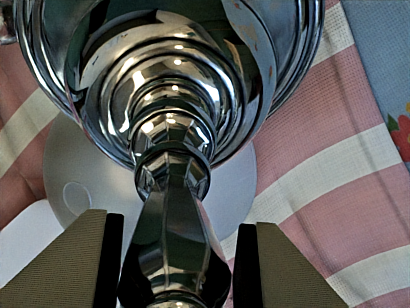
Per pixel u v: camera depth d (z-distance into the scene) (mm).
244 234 128
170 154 146
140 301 121
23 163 523
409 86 390
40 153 514
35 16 199
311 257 436
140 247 125
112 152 174
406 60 388
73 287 113
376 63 395
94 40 168
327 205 424
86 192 414
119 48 166
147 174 147
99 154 411
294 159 427
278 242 126
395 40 388
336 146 414
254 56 170
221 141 171
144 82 164
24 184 527
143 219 133
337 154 415
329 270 433
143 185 148
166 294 119
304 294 116
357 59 398
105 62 167
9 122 521
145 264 122
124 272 124
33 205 494
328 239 429
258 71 170
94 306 113
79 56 171
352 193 416
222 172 422
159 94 162
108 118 169
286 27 194
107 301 114
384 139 401
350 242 423
